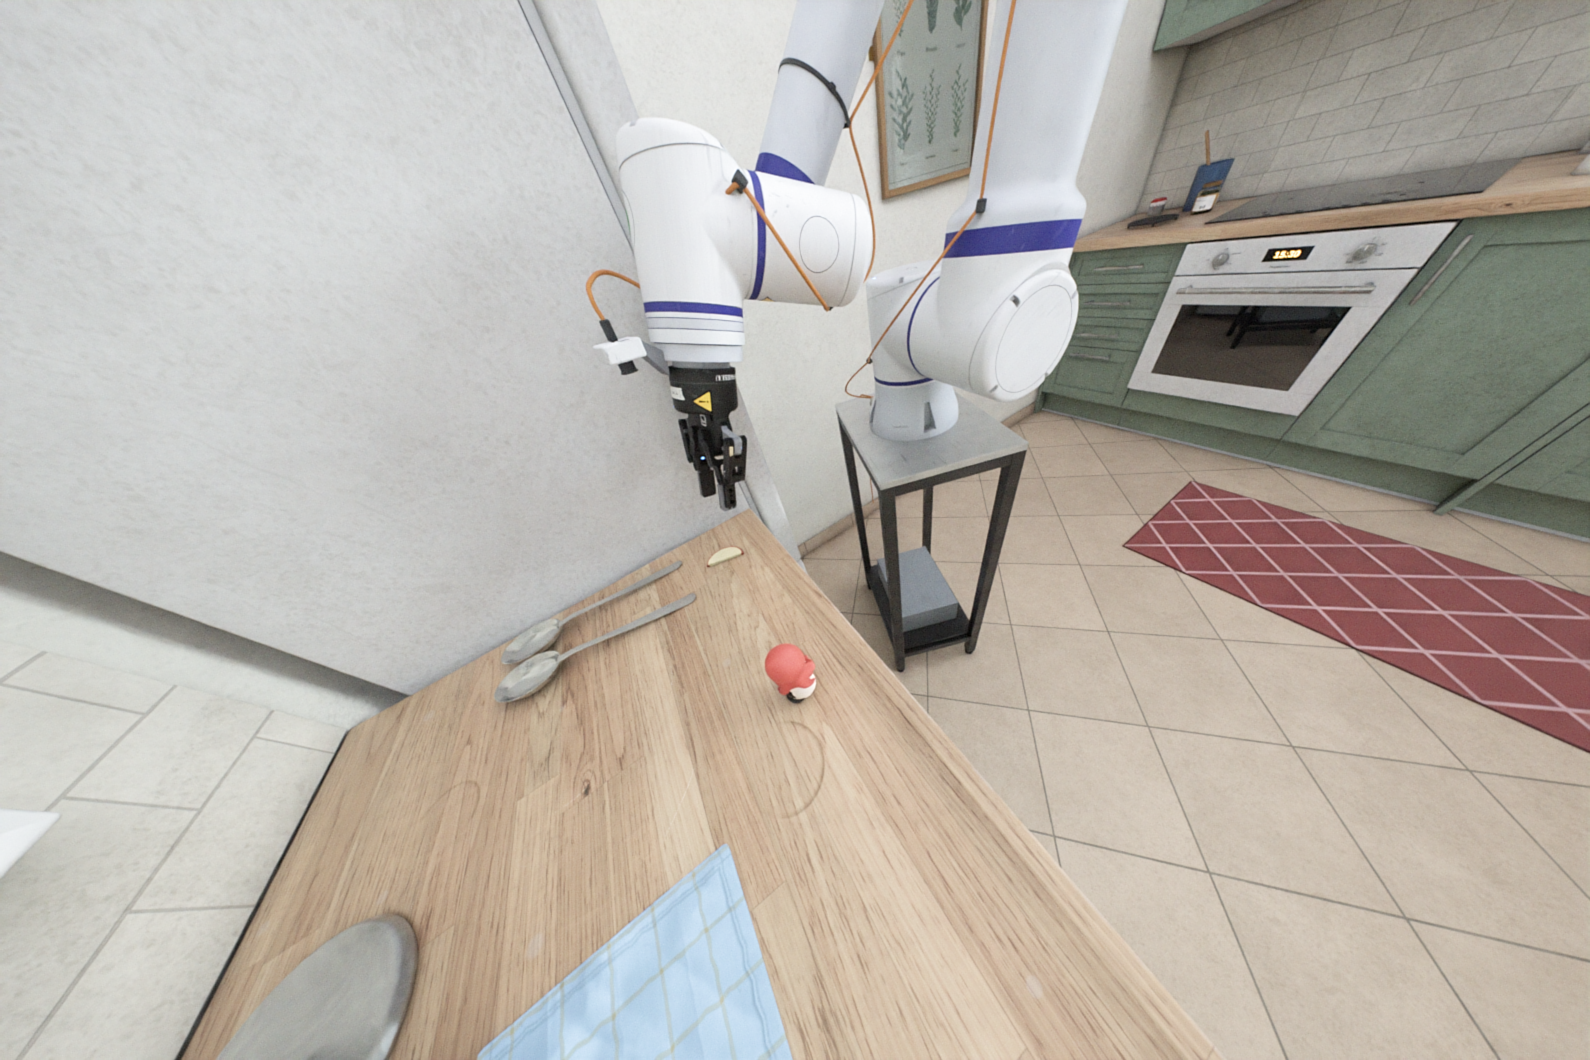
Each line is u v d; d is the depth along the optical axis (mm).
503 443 386
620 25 650
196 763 310
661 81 713
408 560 395
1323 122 1239
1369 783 761
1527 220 835
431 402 339
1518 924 598
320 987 238
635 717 349
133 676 304
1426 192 960
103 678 290
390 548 380
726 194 275
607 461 454
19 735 246
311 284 269
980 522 1628
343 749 404
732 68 756
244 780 330
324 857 316
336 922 276
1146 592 1201
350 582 377
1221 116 1407
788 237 303
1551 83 943
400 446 343
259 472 304
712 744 313
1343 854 701
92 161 206
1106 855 780
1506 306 907
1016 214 353
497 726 379
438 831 310
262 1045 222
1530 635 871
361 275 280
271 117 228
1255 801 784
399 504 366
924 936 202
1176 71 1416
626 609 469
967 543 1553
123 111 204
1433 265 958
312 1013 228
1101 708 987
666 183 257
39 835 218
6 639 267
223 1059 222
